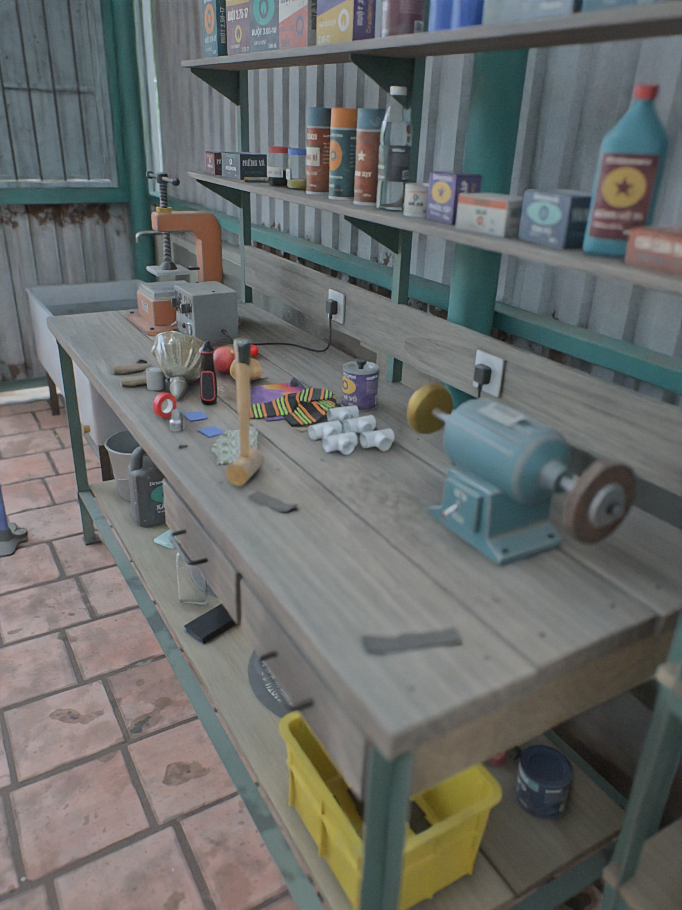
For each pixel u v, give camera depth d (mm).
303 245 2535
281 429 1611
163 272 2262
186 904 1502
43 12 3404
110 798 1723
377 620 1006
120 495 2558
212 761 1829
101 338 2195
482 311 1692
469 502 1155
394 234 1760
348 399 1716
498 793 1245
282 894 1529
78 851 1601
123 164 3782
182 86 3416
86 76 3637
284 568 1114
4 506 2662
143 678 2086
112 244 3995
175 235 3677
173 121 3621
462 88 1825
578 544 1209
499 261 1666
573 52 1521
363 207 1632
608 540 1224
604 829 1419
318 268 2650
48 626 2280
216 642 1872
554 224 1180
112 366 1961
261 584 1094
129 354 2062
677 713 910
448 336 1675
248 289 2654
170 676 2097
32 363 4024
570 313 1653
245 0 1980
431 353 1744
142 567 2168
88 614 2340
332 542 1187
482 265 1645
